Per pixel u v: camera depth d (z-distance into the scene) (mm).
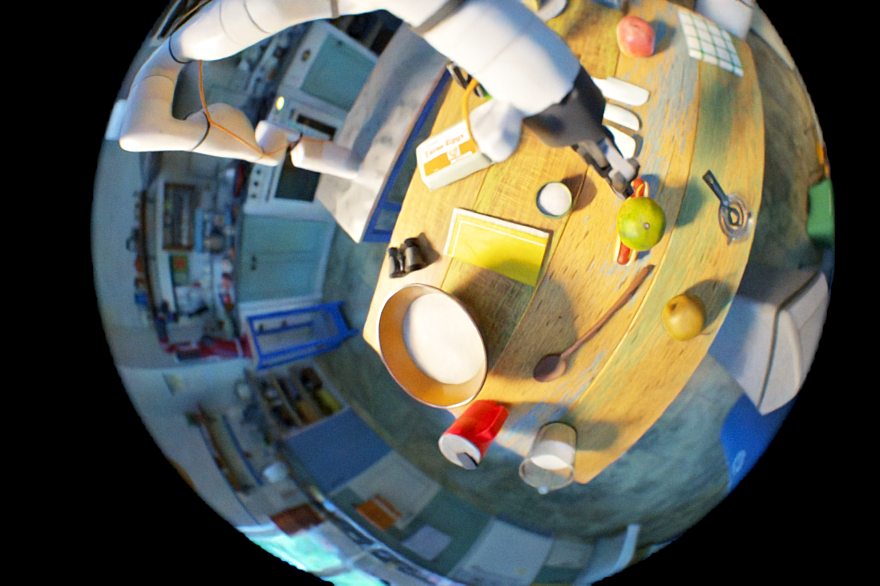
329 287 2017
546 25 126
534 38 119
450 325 431
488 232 466
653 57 308
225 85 987
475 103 501
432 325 448
